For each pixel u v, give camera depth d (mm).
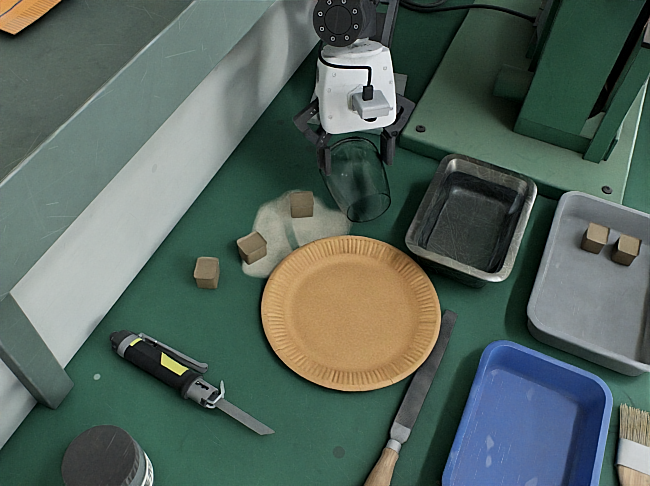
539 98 903
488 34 1127
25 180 207
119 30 272
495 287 833
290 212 898
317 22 690
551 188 916
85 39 267
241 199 909
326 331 782
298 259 833
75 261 682
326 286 822
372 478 656
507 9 1145
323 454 691
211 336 773
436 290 827
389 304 809
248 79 923
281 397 729
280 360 757
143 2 285
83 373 737
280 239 868
